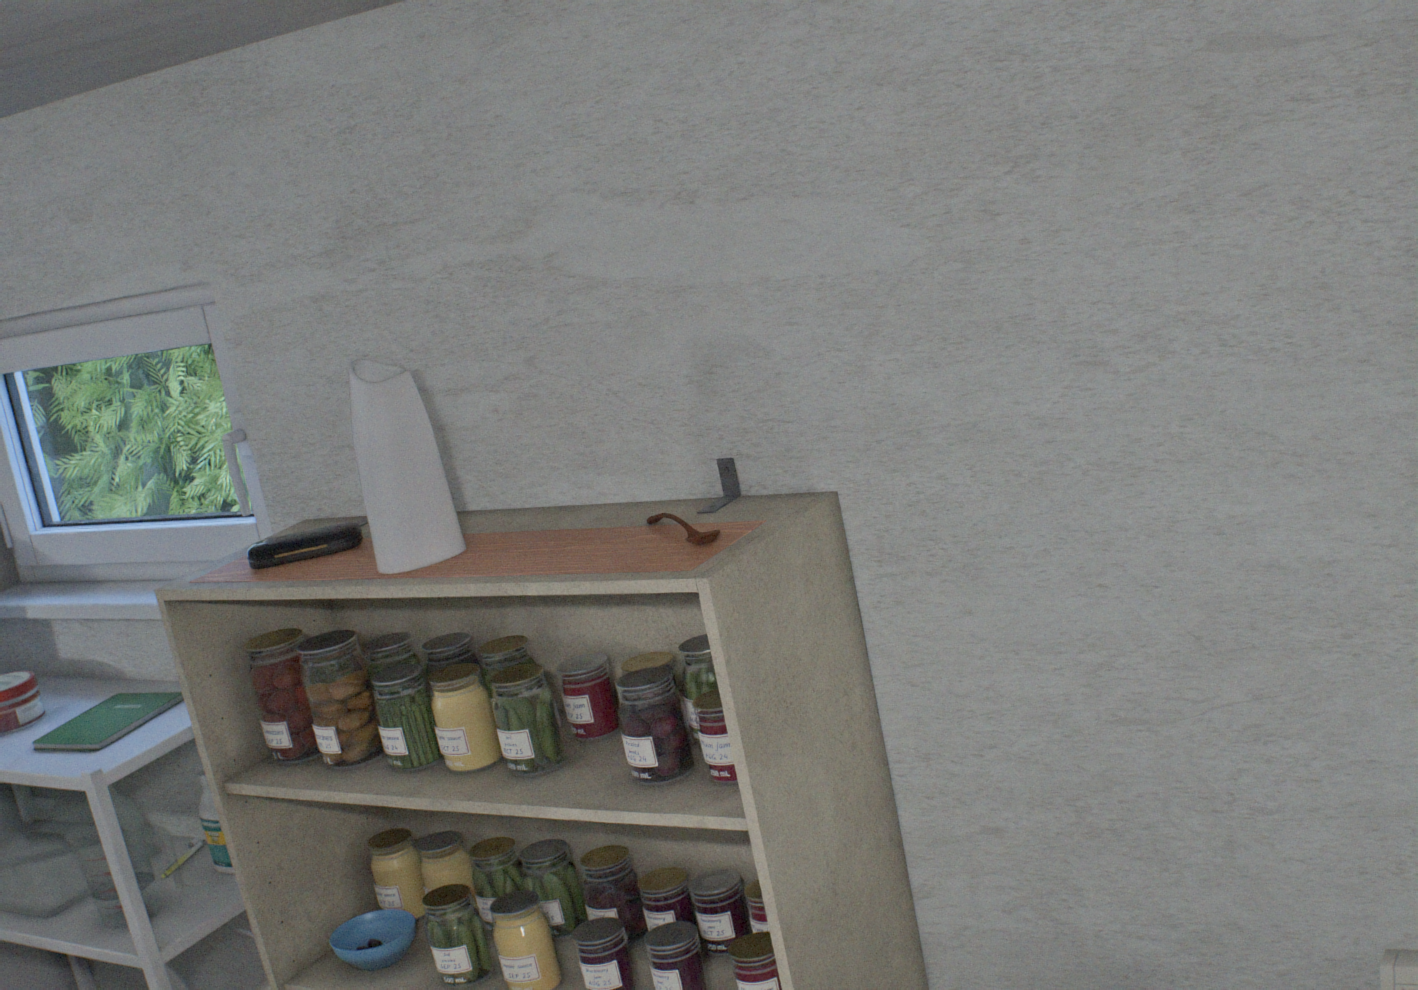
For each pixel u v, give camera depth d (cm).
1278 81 183.3
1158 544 204.5
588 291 234.3
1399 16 175.1
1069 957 225.5
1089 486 206.9
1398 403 186.1
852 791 222.5
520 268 238.8
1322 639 197.4
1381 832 199.7
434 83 237.6
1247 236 189.6
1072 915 223.6
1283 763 203.7
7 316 295.5
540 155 232.3
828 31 207.5
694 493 234.7
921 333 212.3
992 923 229.9
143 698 285.2
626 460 238.7
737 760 202.6
